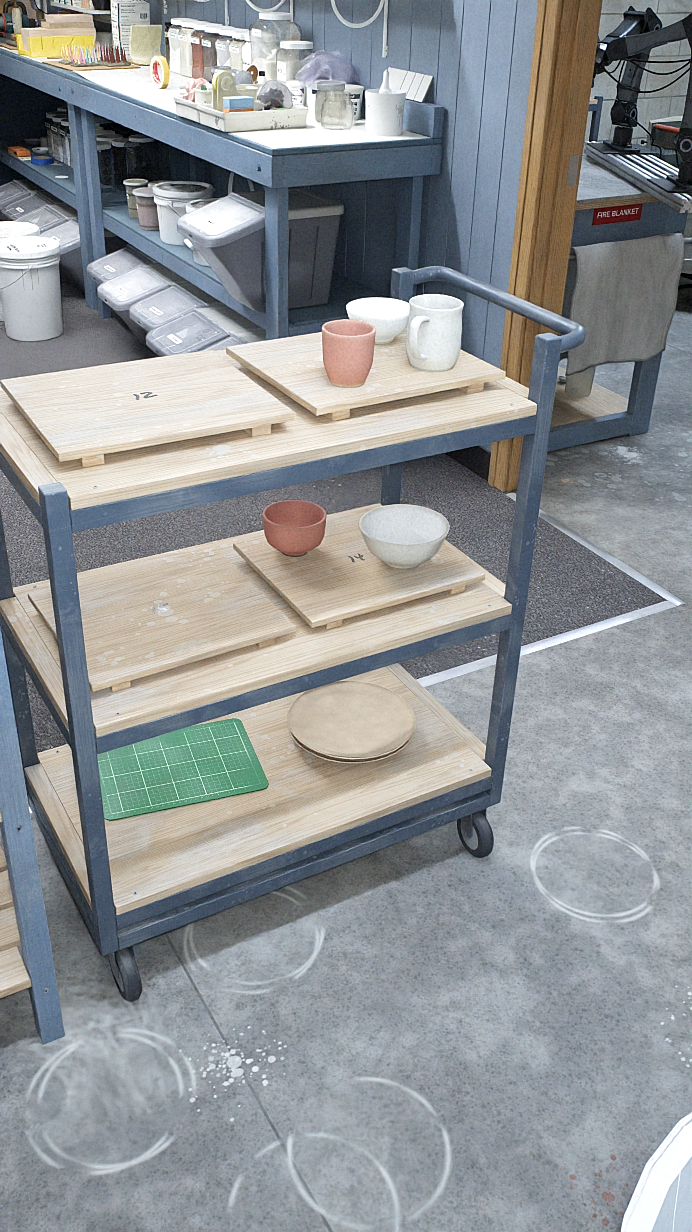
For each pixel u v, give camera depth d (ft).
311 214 11.522
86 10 17.270
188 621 5.822
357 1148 5.487
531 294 10.795
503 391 5.759
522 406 5.586
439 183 11.641
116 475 4.777
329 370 5.431
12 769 4.996
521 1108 5.695
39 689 5.652
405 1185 5.332
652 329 12.144
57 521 4.599
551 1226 5.181
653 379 13.037
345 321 5.493
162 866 6.086
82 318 16.649
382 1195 5.287
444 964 6.472
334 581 6.214
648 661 9.211
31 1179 5.310
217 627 5.780
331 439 5.168
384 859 7.185
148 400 5.259
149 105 12.852
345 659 5.797
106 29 18.686
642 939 6.670
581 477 12.268
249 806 6.516
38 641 5.804
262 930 6.655
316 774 6.775
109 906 5.791
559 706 8.646
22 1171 5.343
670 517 11.486
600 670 9.081
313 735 6.980
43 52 16.738
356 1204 5.247
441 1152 5.480
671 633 9.587
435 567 6.378
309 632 5.943
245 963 6.441
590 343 11.809
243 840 6.274
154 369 5.621
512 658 6.455
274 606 5.971
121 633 5.709
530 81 9.983
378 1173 5.380
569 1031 6.100
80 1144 5.468
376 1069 5.867
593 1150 5.509
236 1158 5.426
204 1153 5.444
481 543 10.901
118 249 17.147
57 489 4.556
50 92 15.845
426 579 6.259
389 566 6.362
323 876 7.043
